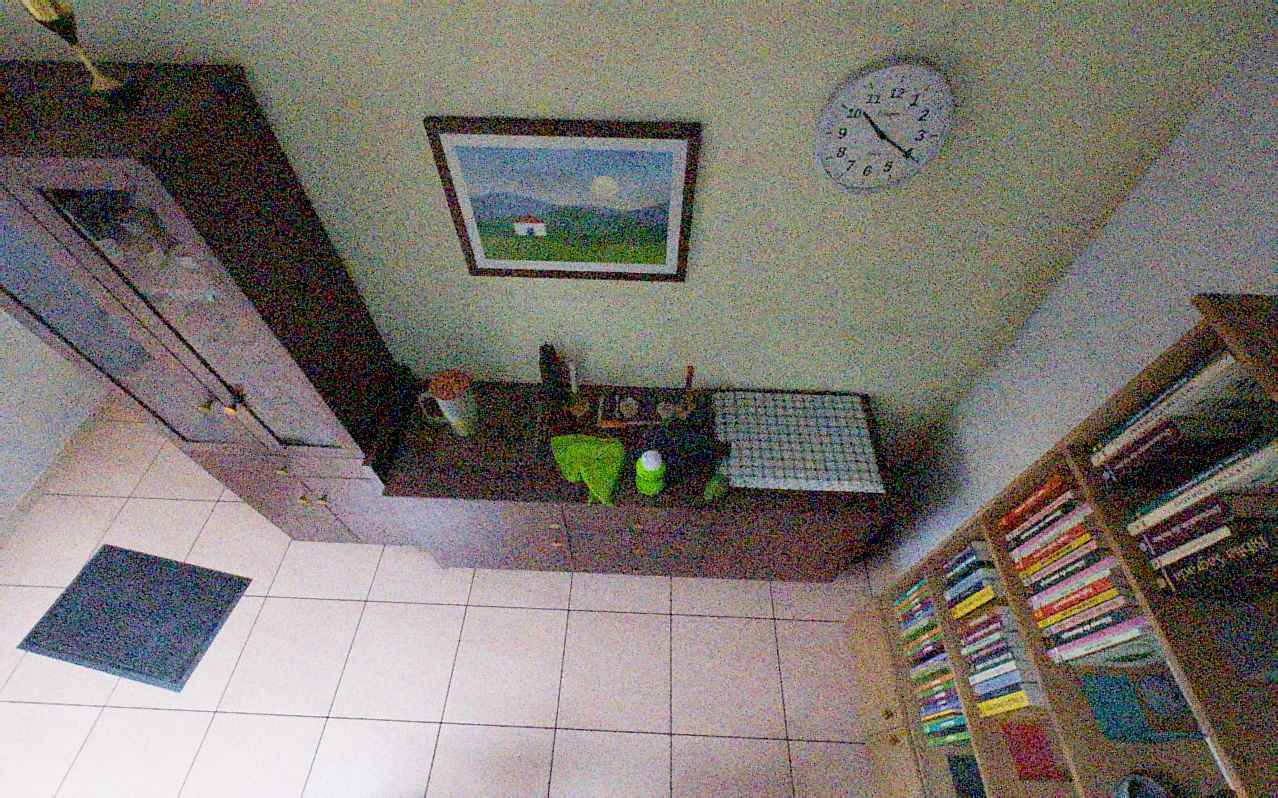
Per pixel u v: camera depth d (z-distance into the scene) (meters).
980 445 1.829
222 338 1.599
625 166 1.270
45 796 1.894
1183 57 1.062
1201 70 1.079
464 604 2.293
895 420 2.063
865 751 1.983
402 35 1.088
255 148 1.202
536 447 1.774
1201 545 0.860
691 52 1.091
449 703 2.071
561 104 1.182
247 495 2.003
